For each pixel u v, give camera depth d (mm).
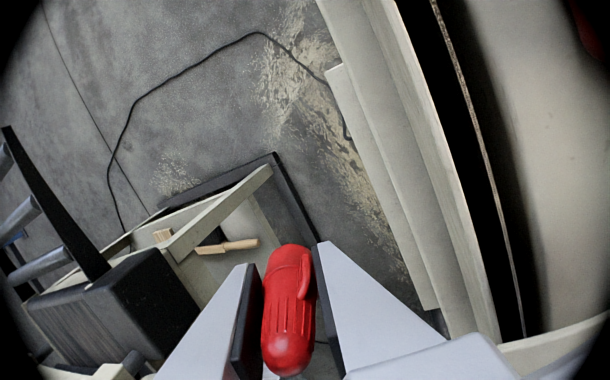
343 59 255
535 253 101
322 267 66
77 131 1361
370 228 1166
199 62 1065
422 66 136
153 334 465
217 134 1172
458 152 128
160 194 1370
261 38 987
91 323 538
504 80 82
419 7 87
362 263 1239
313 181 1148
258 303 69
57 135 1411
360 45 245
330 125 1046
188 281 603
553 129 83
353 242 1210
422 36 104
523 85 81
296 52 978
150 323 468
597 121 78
